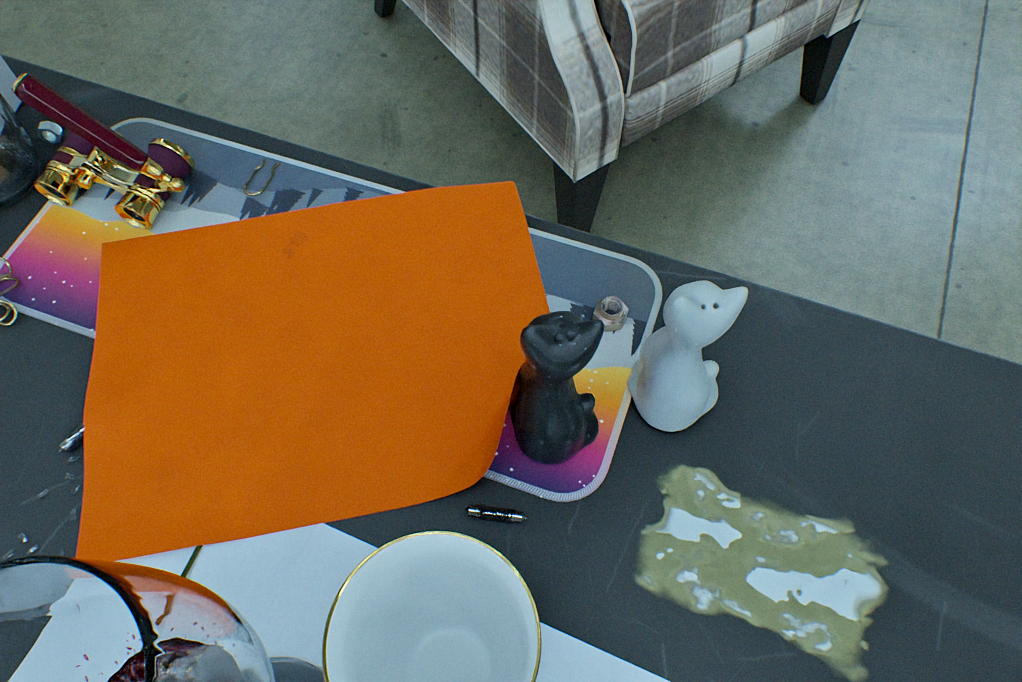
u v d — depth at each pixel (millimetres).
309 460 439
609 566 408
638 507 423
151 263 504
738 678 381
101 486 432
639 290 489
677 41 1145
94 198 532
